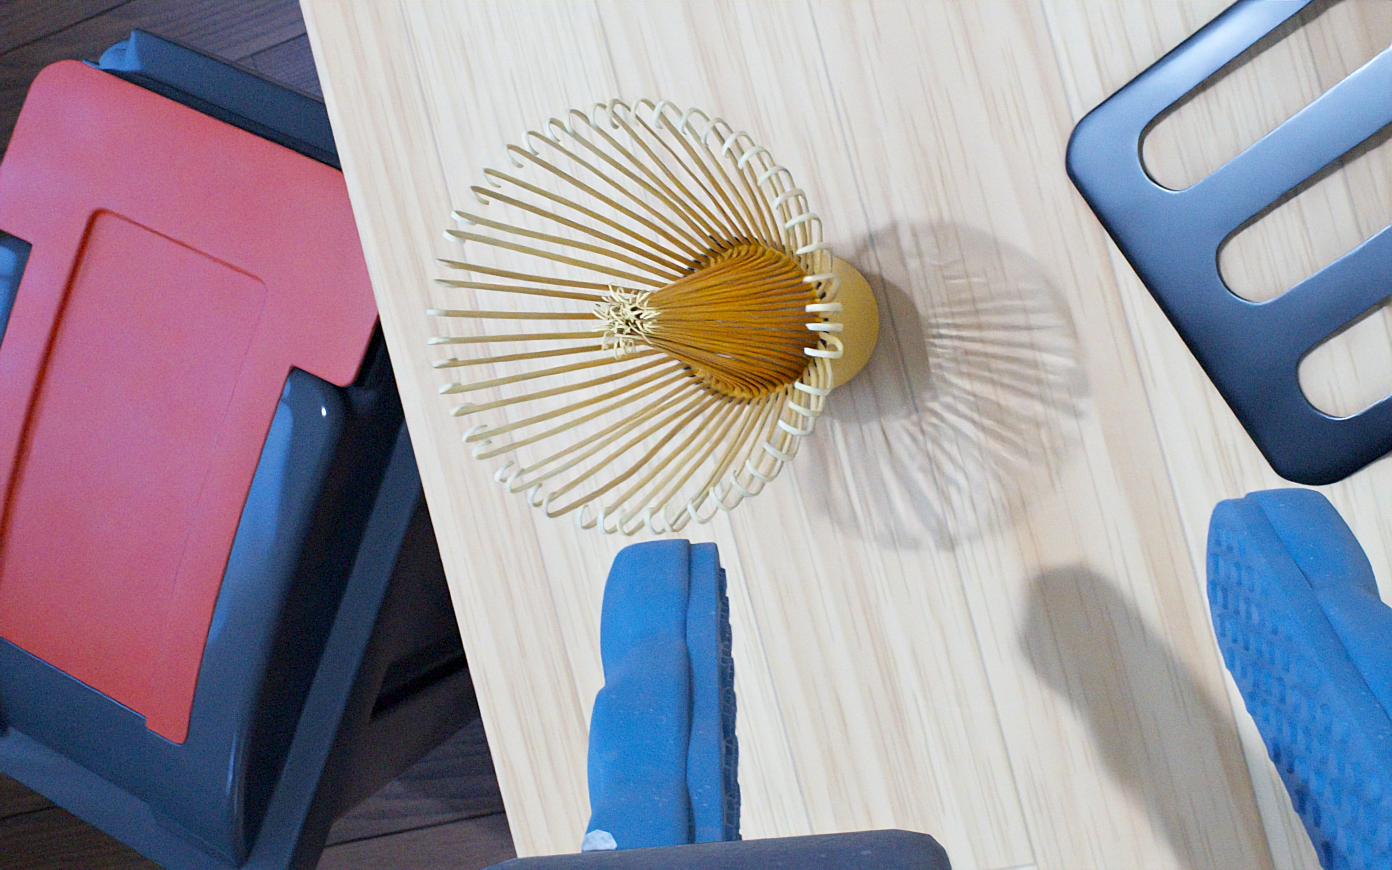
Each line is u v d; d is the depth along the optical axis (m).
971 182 0.325
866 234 0.332
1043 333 0.322
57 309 0.825
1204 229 0.308
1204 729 0.316
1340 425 0.302
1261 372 0.307
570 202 0.262
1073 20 0.317
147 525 0.823
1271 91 0.306
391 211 0.367
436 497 0.367
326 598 0.839
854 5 0.331
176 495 0.815
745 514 0.344
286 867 0.874
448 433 0.365
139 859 1.446
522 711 0.363
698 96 0.342
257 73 0.876
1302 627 0.171
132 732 0.861
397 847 1.361
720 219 0.342
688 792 0.157
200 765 0.837
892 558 0.334
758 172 0.339
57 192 0.824
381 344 0.796
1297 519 0.187
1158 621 0.318
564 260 0.270
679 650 0.177
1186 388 0.314
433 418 0.366
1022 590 0.326
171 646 0.822
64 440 0.835
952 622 0.331
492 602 0.364
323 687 0.860
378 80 0.366
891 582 0.335
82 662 0.858
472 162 0.360
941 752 0.333
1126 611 0.320
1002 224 0.324
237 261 0.793
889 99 0.329
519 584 0.362
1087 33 0.316
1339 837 0.162
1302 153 0.299
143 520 0.823
